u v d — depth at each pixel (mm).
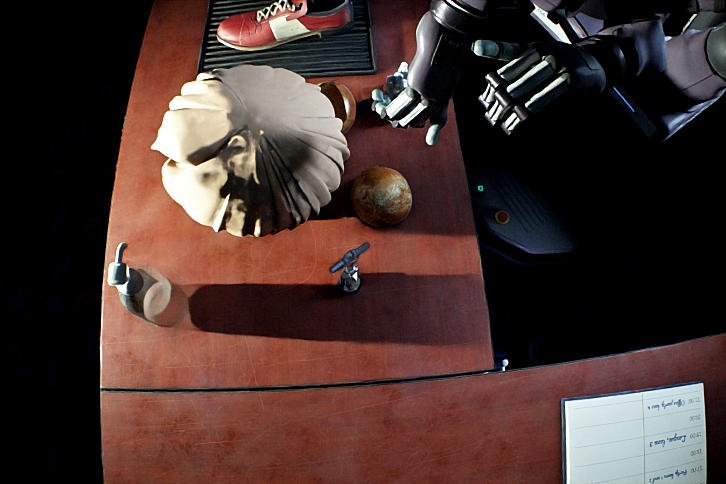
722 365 731
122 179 805
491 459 681
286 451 677
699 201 1857
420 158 833
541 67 403
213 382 705
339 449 681
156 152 823
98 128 1863
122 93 1922
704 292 1721
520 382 719
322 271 765
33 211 1735
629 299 1702
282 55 893
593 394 715
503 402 709
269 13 847
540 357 1626
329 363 721
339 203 802
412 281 765
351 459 677
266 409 696
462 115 1922
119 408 683
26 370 1532
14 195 1756
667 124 772
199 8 941
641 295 1708
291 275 761
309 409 699
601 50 438
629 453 670
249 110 621
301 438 684
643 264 1749
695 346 742
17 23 2096
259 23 851
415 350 731
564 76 399
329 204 800
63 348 1569
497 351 1630
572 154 1495
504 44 414
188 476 657
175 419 683
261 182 625
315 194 672
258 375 711
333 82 776
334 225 789
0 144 1836
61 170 1797
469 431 695
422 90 510
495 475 673
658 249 1773
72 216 1733
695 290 1723
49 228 1714
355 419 696
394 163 828
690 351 739
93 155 1821
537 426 698
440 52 484
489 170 1558
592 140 1367
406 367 723
